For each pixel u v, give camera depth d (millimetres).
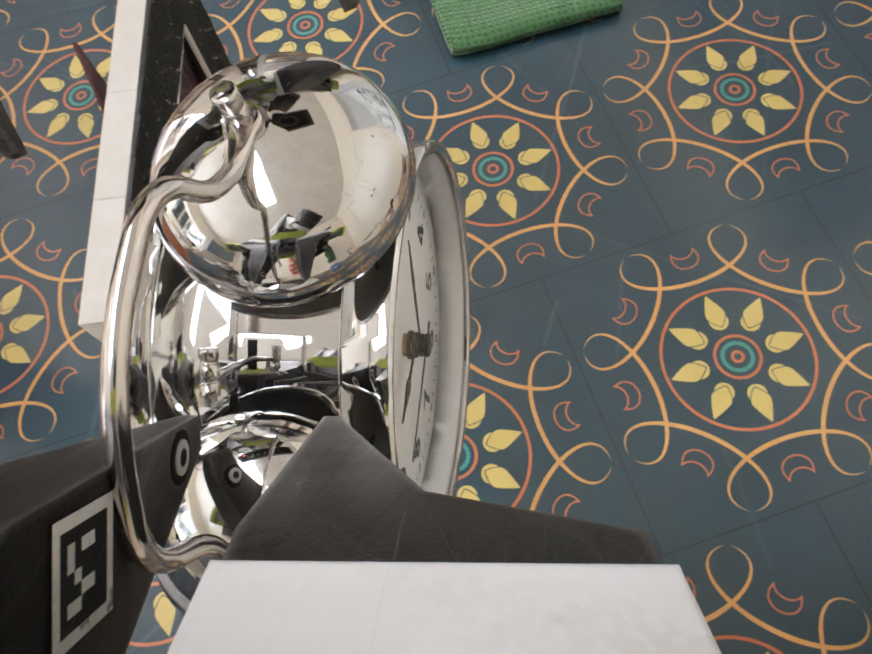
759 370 412
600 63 505
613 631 53
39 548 73
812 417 399
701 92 489
